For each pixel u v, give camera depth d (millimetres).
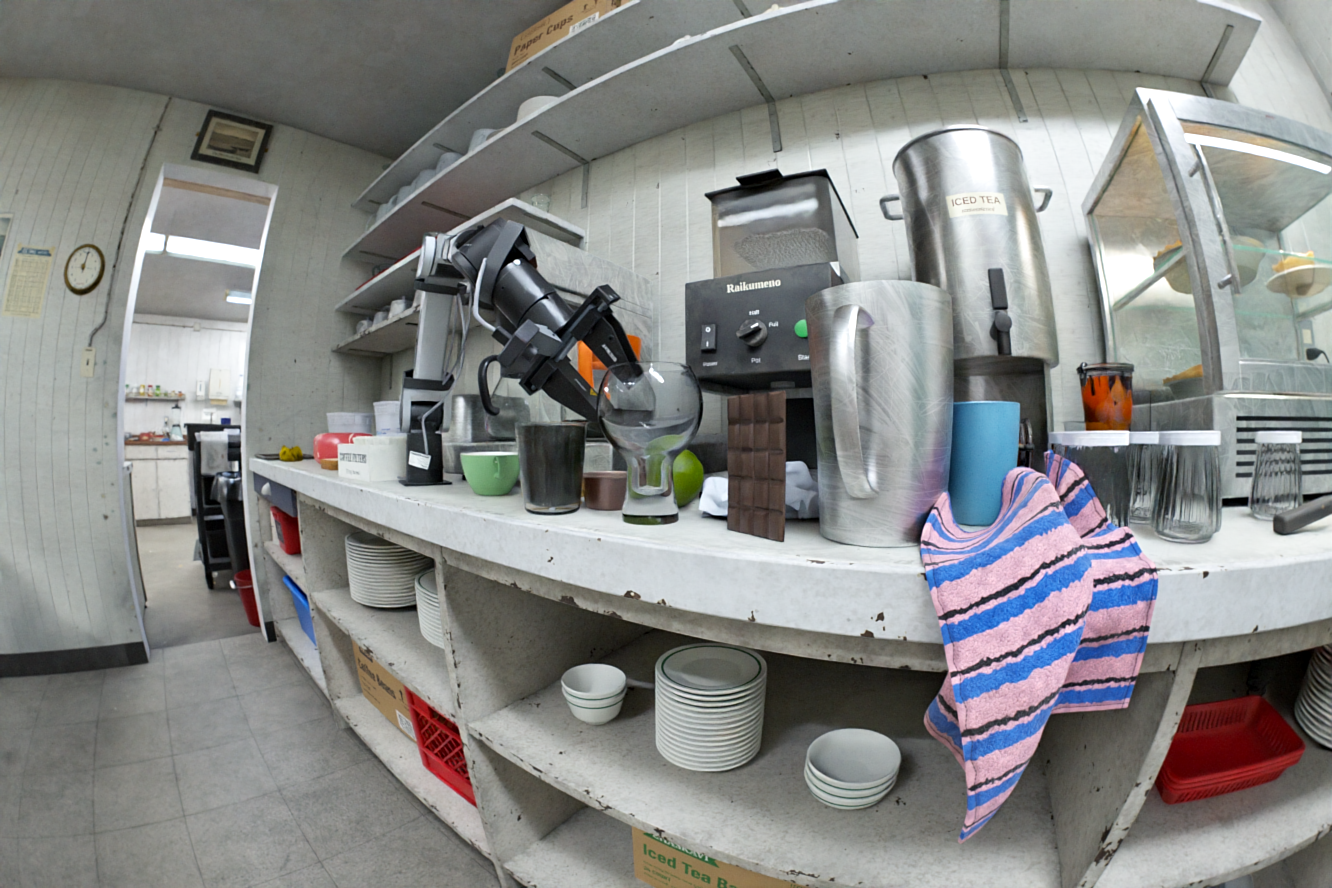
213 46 756
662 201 1189
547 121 1092
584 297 927
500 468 613
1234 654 138
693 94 998
